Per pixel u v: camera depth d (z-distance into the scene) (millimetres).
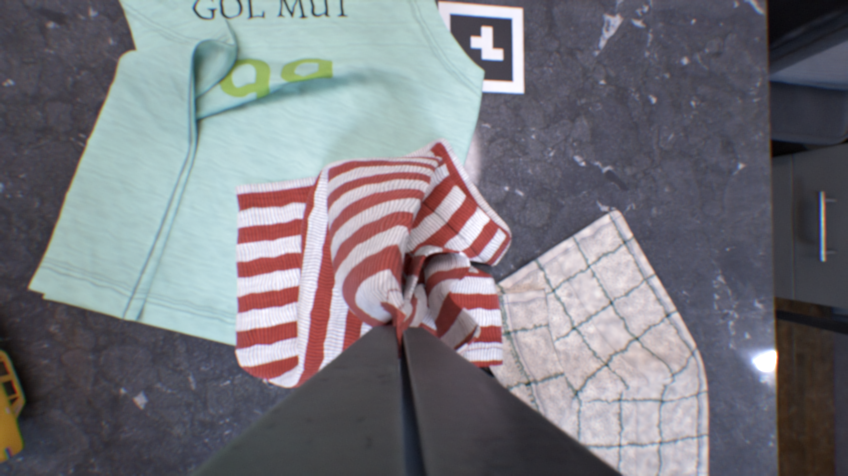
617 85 316
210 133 265
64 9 254
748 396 332
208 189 264
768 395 335
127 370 257
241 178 267
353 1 281
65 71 253
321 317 247
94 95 256
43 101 251
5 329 246
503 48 301
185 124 249
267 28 271
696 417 319
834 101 703
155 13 253
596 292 306
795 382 1226
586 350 302
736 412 330
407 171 197
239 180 267
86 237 250
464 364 57
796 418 1225
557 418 260
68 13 254
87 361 253
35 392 248
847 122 713
